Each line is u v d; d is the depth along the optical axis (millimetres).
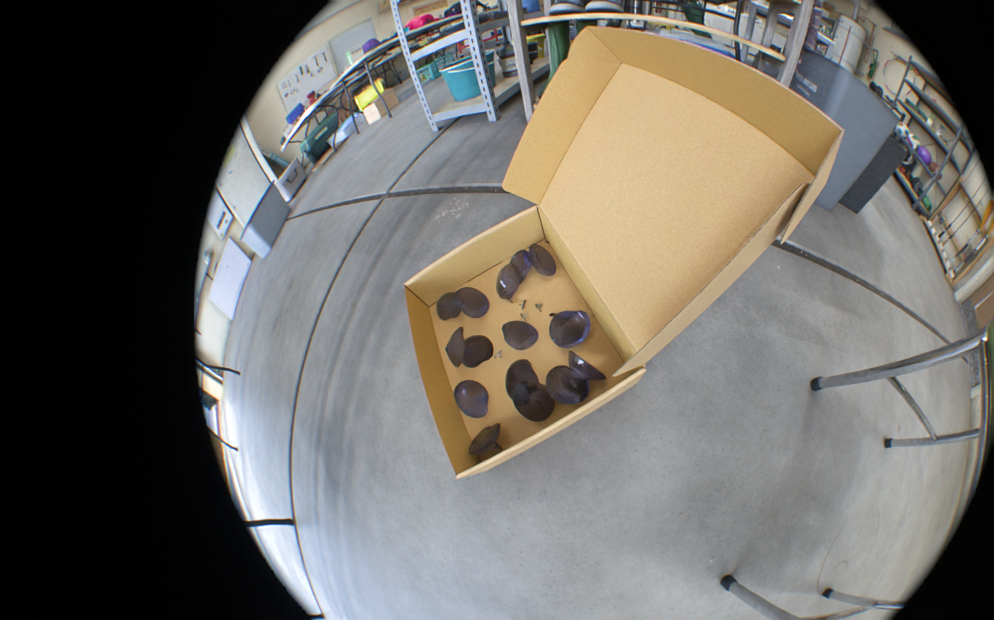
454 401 401
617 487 357
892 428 335
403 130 966
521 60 544
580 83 282
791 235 569
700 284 269
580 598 267
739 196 221
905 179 951
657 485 356
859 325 461
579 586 279
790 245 562
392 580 218
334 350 434
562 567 295
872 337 446
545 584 278
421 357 357
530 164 368
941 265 671
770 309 478
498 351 444
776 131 161
